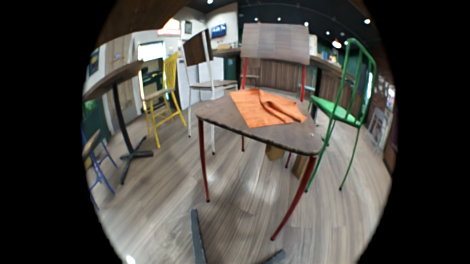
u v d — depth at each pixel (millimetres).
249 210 446
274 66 2717
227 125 211
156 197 396
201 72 1779
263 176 629
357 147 672
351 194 286
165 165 630
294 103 359
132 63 299
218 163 720
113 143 587
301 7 1611
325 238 193
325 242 174
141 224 200
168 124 1199
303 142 160
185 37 2427
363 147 616
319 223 285
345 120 306
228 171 665
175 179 552
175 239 251
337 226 197
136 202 284
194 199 470
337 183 436
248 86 3397
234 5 2288
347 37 1193
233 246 291
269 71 2851
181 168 640
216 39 3116
